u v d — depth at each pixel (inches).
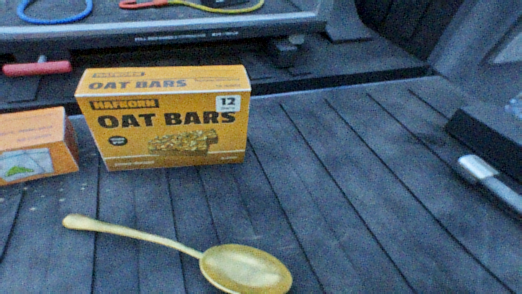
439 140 19.36
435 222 14.99
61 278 12.45
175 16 24.89
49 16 24.00
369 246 13.92
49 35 21.29
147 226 14.23
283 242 13.94
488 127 17.64
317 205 15.51
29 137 14.98
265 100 22.45
